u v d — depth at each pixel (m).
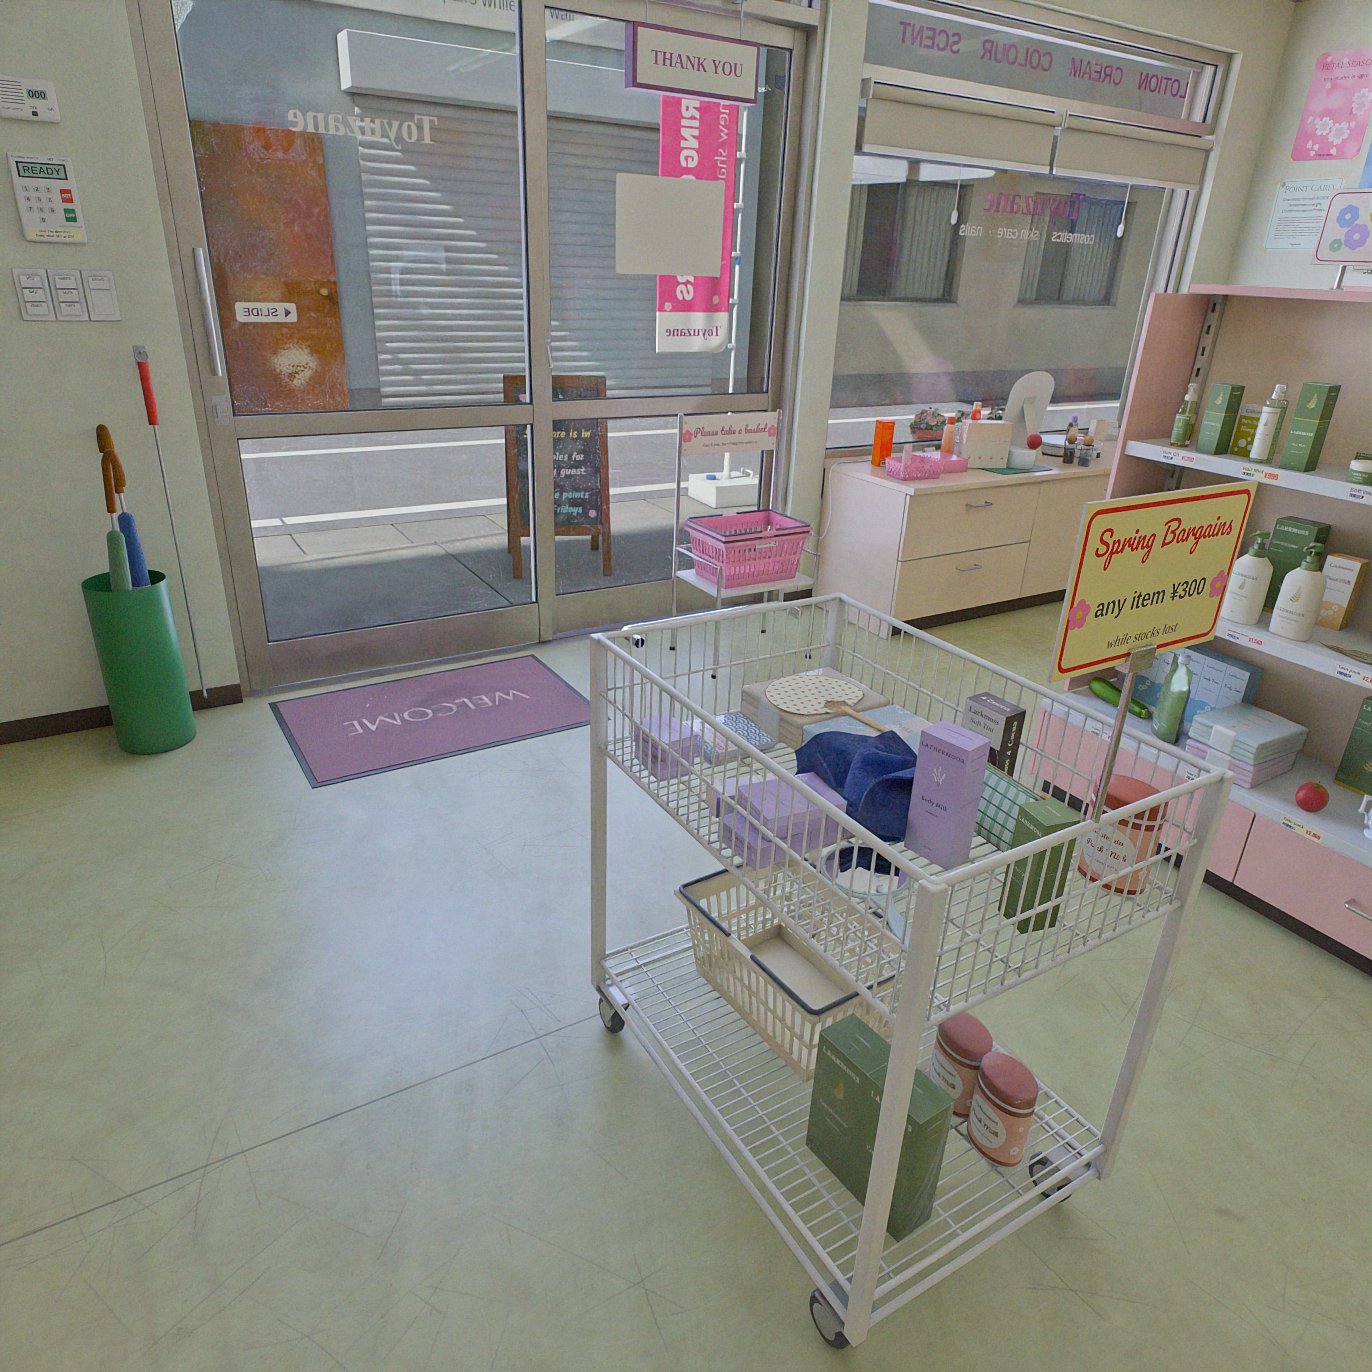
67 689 2.737
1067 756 2.534
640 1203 1.472
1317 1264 1.425
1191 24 4.005
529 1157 1.539
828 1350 1.284
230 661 2.942
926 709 3.159
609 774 2.681
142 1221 1.413
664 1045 1.551
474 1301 1.325
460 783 2.603
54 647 2.680
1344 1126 1.661
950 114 3.588
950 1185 1.523
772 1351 1.280
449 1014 1.818
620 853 2.330
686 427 3.230
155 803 2.451
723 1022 1.828
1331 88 4.217
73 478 2.555
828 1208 1.477
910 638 3.756
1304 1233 1.471
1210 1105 1.692
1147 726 2.450
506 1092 1.656
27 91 2.204
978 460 3.830
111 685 2.594
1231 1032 1.858
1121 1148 1.601
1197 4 3.981
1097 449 4.195
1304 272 4.443
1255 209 4.573
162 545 2.726
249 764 2.651
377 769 2.648
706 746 1.499
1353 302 2.078
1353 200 2.045
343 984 1.881
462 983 1.896
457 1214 1.443
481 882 2.201
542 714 2.999
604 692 1.515
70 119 2.284
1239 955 2.071
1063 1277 1.391
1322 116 4.266
